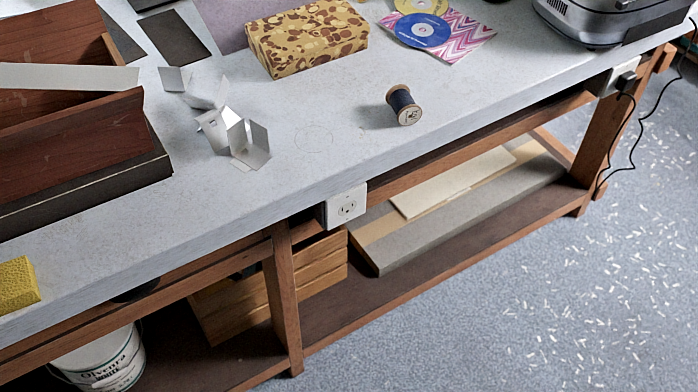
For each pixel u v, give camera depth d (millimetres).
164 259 959
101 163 966
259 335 1601
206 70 1215
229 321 1617
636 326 1788
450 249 1780
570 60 1249
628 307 1825
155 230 967
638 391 1665
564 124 2317
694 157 2217
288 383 1666
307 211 1209
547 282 1876
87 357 1356
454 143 1332
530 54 1260
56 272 917
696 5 1377
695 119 2342
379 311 1685
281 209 1034
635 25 1224
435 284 1769
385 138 1102
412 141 1107
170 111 1139
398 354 1723
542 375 1690
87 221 977
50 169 926
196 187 1024
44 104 959
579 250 1954
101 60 984
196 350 1572
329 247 1557
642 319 1803
